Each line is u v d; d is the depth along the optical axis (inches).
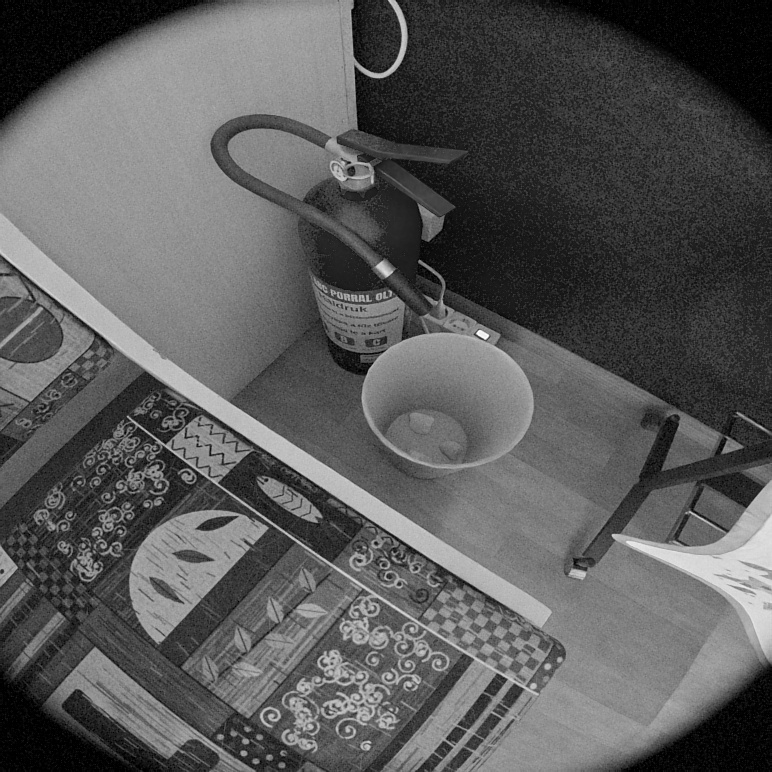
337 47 17.69
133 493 12.62
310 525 12.31
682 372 27.04
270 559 11.86
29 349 10.96
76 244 14.89
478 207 25.47
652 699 23.89
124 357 19.55
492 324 34.49
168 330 22.25
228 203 19.72
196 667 10.55
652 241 20.48
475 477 30.26
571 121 17.54
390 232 19.00
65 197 13.32
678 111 14.35
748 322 20.75
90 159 13.10
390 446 20.00
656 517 28.90
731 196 16.03
